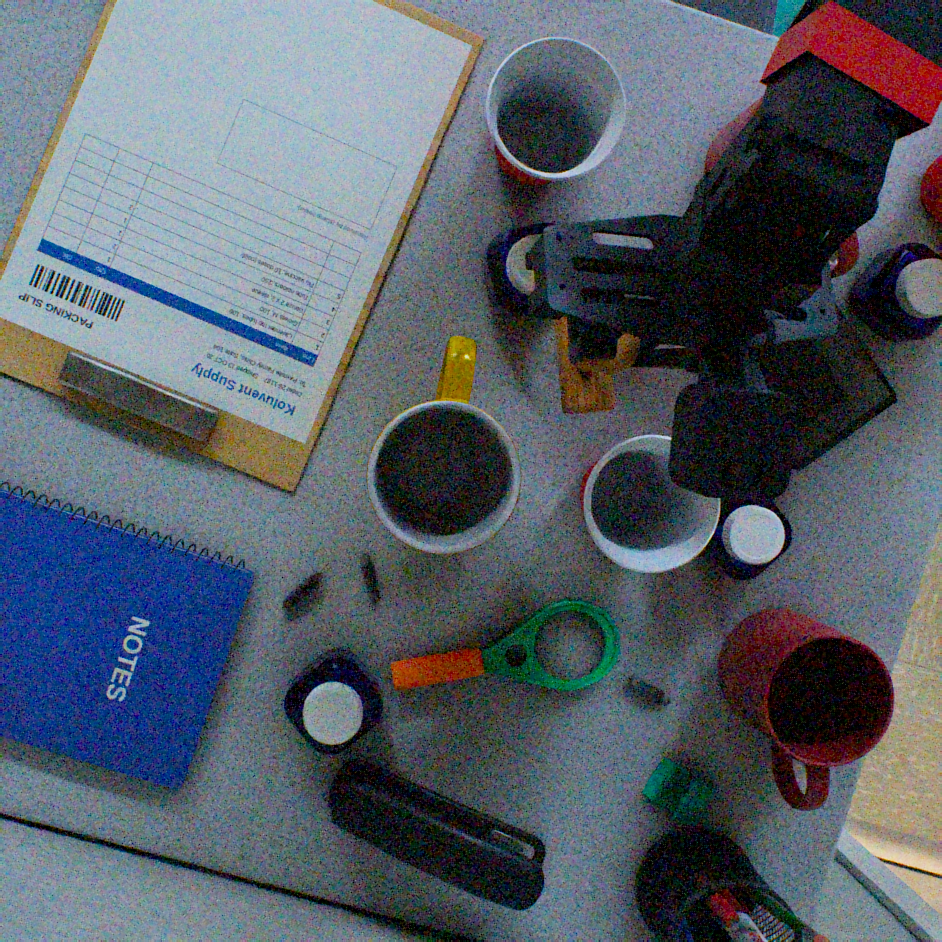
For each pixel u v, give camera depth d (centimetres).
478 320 80.7
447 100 79.5
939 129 82.3
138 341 78.7
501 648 80.7
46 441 79.0
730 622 82.9
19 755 79.8
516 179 78.9
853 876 130.5
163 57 78.0
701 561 82.6
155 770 79.3
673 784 83.1
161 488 79.7
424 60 79.2
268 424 79.6
